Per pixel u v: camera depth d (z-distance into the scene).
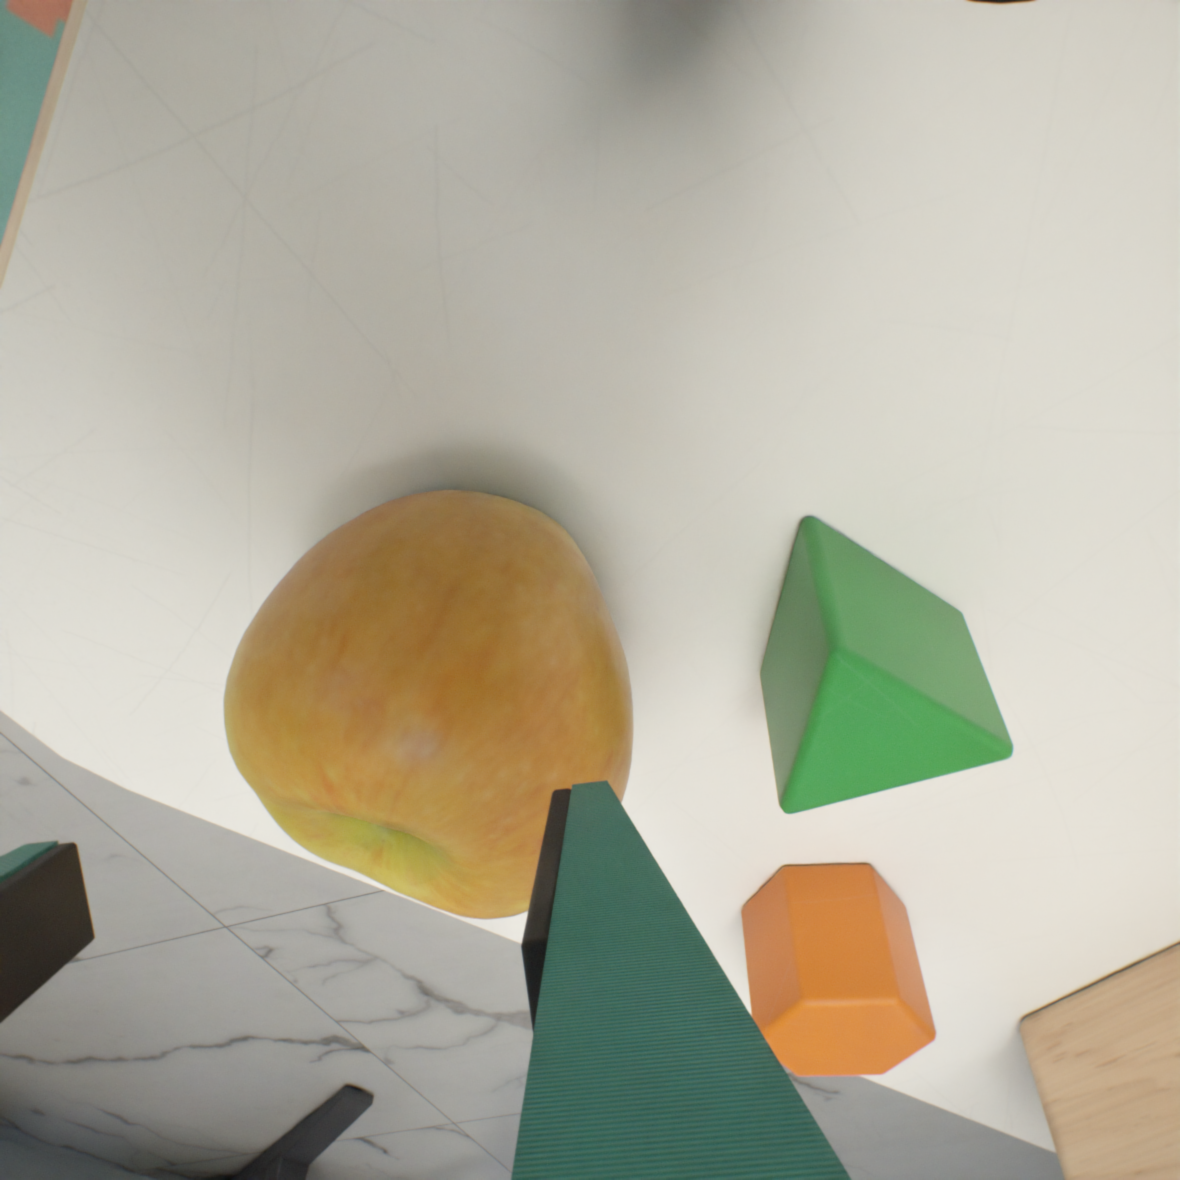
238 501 0.189
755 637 0.207
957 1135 1.555
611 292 0.160
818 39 0.135
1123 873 0.255
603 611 0.160
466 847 0.143
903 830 0.247
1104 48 0.135
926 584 0.196
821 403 0.171
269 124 0.145
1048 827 0.244
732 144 0.144
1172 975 0.271
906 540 0.189
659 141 0.145
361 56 0.139
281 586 0.152
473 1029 1.386
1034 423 0.172
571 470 0.182
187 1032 1.423
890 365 0.166
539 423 0.176
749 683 0.216
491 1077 1.482
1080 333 0.161
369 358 0.169
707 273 0.157
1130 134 0.142
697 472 0.181
